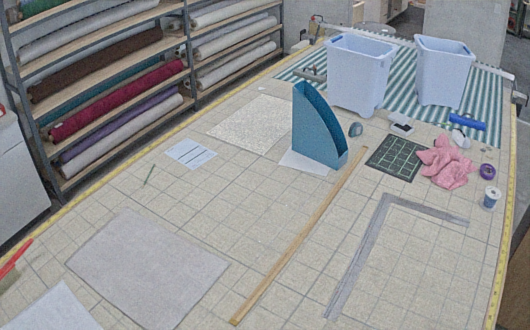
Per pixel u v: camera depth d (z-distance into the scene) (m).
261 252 1.189
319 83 2.166
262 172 1.517
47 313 0.961
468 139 1.612
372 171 1.501
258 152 1.620
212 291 1.069
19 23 1.872
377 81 1.730
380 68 1.696
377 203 1.350
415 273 1.083
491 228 1.202
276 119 1.836
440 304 0.979
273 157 1.596
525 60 5.352
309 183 1.455
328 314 0.991
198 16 3.482
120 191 1.440
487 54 3.435
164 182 1.481
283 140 1.696
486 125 1.785
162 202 1.387
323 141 1.483
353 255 1.160
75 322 0.949
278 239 1.232
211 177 1.500
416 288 1.037
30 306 0.973
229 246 1.212
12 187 2.191
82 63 2.639
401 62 2.459
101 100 2.796
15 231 2.288
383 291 1.042
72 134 2.645
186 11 3.158
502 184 1.395
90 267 1.120
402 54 2.594
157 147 1.682
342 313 0.992
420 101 1.948
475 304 0.957
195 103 3.718
